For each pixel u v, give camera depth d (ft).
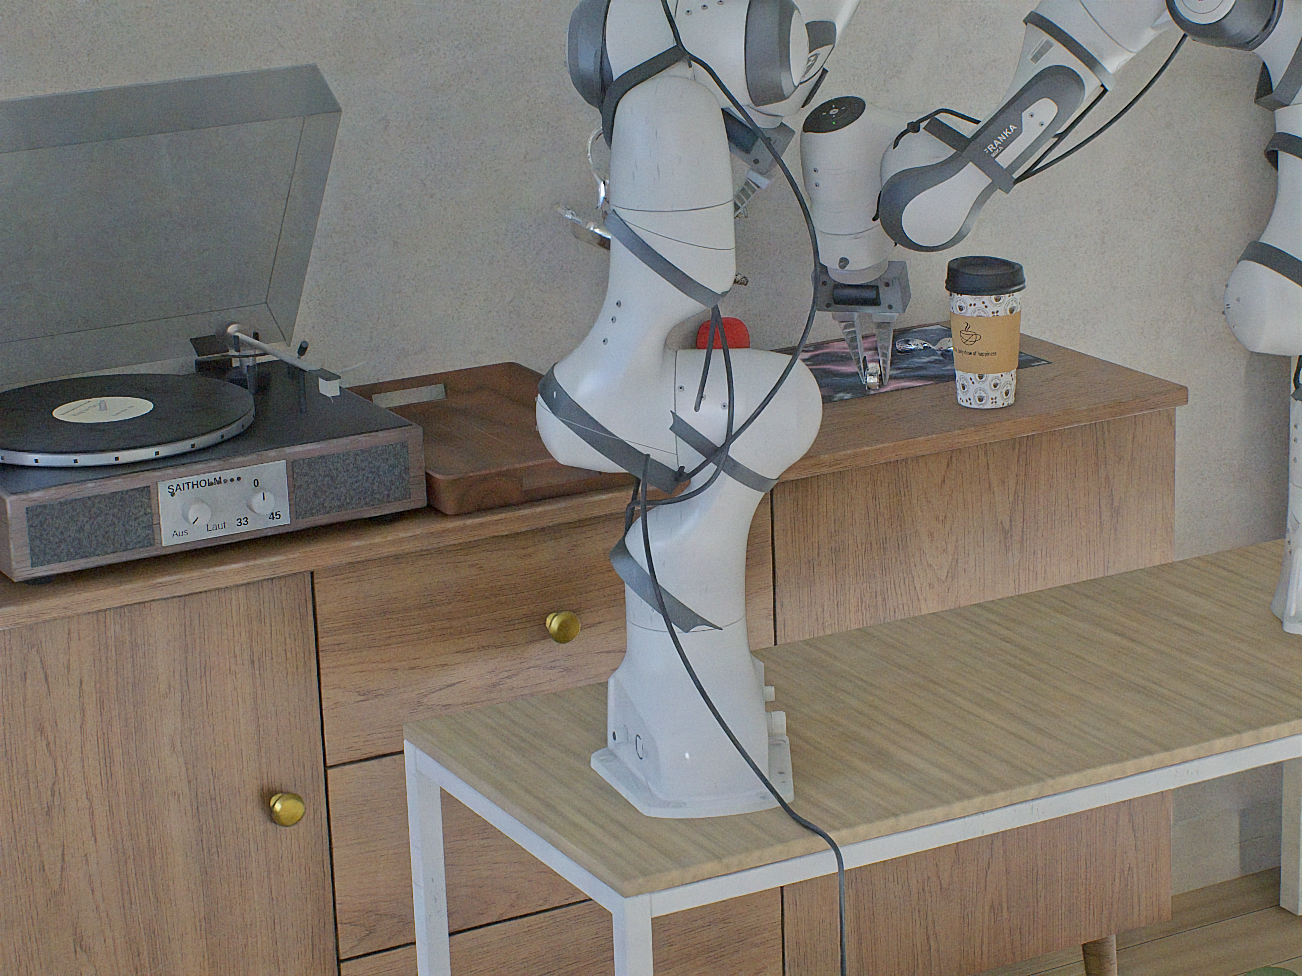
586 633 11.058
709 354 9.512
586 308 12.426
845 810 9.552
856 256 11.676
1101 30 11.071
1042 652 10.827
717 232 9.442
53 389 11.002
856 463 11.384
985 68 13.052
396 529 10.634
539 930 11.241
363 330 11.997
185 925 10.578
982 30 13.004
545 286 12.319
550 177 12.224
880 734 10.145
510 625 10.908
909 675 10.658
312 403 10.958
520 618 10.920
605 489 10.995
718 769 9.585
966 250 13.209
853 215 11.592
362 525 10.692
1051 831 12.242
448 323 12.158
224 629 10.404
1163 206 13.640
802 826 9.445
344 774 10.734
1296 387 11.001
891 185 11.282
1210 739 9.997
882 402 11.960
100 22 11.245
